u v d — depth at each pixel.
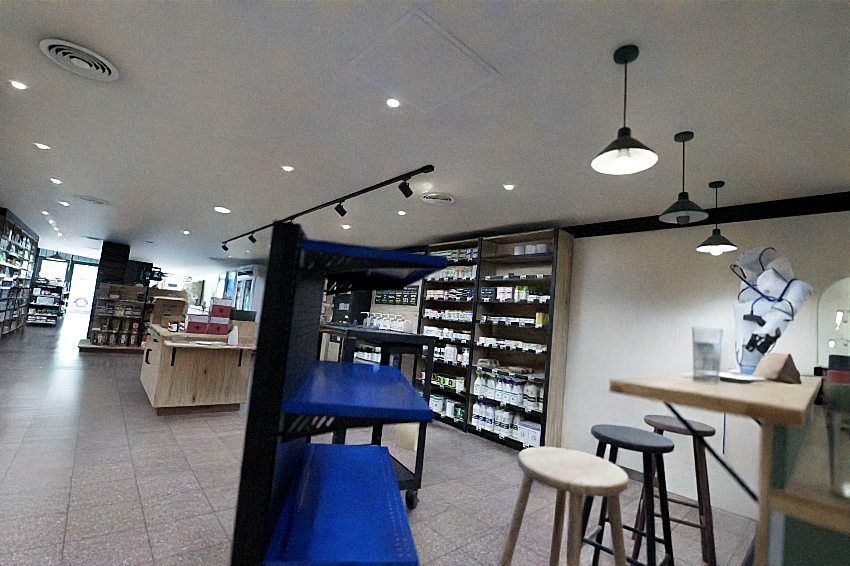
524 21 1.335
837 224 2.375
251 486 0.915
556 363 3.523
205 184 3.595
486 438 3.875
